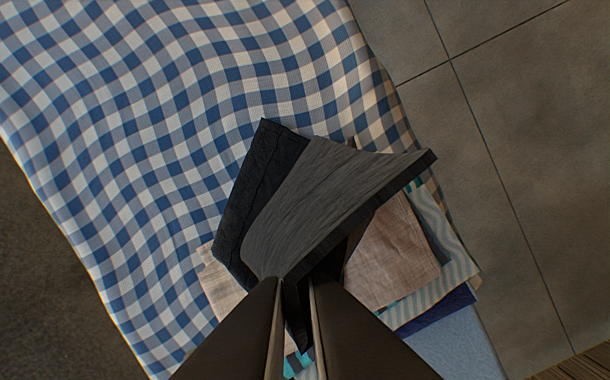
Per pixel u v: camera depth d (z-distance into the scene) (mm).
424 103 1173
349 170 148
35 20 290
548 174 1214
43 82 295
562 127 1196
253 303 73
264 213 226
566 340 1289
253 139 298
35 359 1244
